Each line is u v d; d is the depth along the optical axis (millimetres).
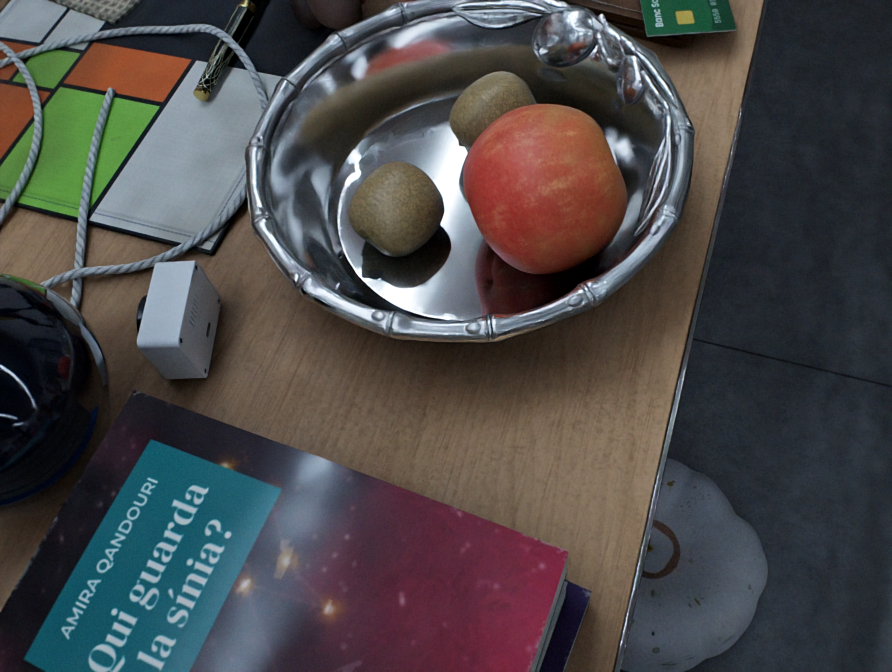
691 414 1345
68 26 587
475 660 278
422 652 281
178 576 303
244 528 310
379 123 497
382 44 481
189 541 309
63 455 341
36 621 299
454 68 496
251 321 447
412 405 411
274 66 544
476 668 277
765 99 1676
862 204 1523
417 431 404
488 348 424
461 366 420
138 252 479
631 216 427
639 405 400
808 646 1151
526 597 287
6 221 501
